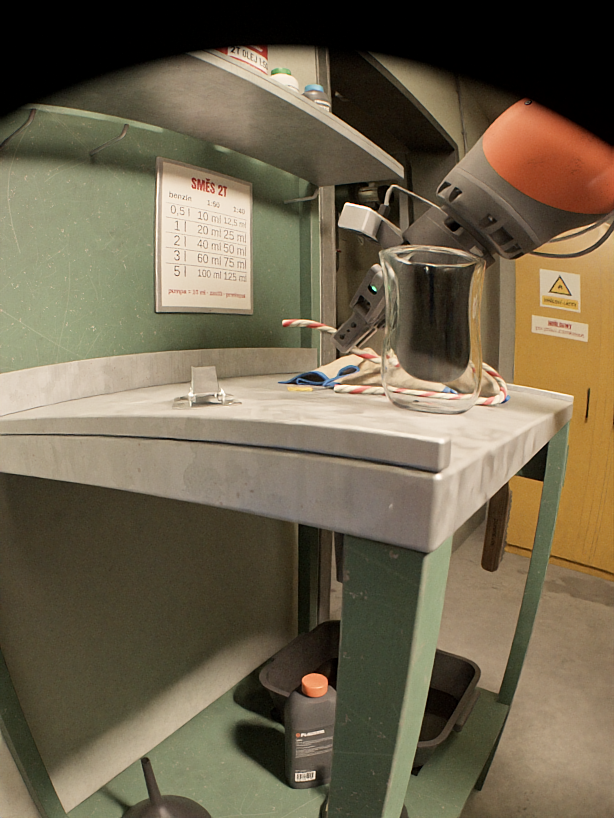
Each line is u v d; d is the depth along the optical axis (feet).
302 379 1.782
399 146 6.796
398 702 0.696
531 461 2.710
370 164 2.054
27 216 1.353
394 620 0.646
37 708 2.334
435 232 1.041
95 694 2.656
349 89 3.140
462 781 2.764
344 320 9.581
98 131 1.342
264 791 2.760
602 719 4.422
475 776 2.790
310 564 3.859
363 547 0.628
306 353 2.977
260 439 0.634
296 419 0.604
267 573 3.752
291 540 3.900
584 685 4.941
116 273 1.831
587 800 3.542
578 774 3.819
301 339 3.090
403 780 0.848
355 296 1.234
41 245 1.476
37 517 2.072
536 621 6.193
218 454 0.683
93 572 2.438
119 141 1.453
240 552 3.411
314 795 2.730
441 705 3.304
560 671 5.197
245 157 2.064
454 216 1.005
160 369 2.108
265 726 3.252
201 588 3.180
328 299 3.320
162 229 1.887
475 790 3.804
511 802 3.646
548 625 6.096
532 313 6.189
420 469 0.540
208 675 3.489
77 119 1.225
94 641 2.561
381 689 0.704
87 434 0.832
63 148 1.277
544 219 0.886
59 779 2.555
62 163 1.322
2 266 1.389
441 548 0.628
